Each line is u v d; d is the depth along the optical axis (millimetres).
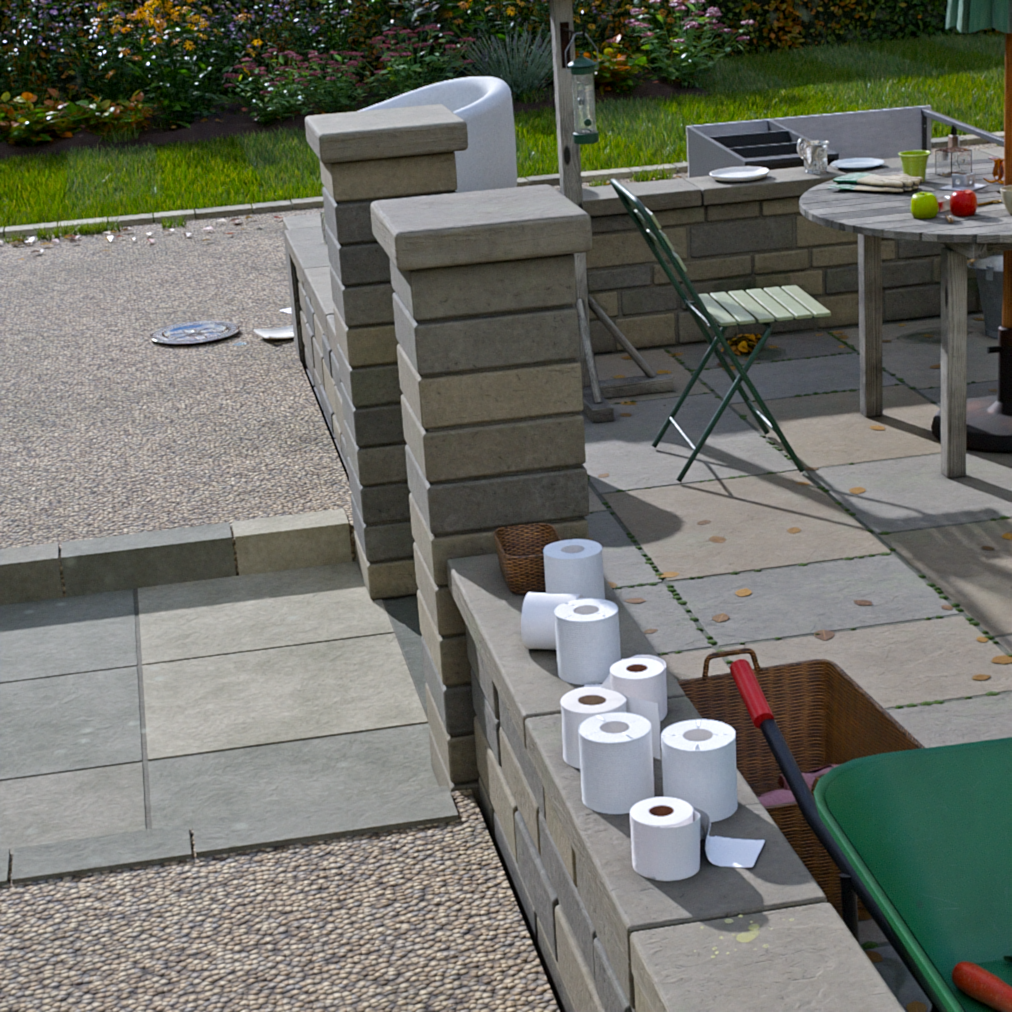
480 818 3842
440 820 3834
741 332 7520
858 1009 2327
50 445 6414
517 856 3556
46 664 4964
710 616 4983
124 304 8290
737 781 2884
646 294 7412
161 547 5410
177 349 7506
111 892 3663
